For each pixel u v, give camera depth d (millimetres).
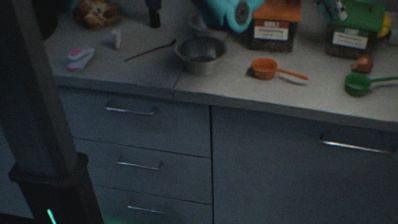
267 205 1643
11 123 957
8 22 771
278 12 1331
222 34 1440
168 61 1399
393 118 1247
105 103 1435
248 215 1708
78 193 1111
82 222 1185
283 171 1500
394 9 1563
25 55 829
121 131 1515
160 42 1464
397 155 1348
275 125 1363
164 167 1605
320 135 1348
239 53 1427
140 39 1475
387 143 1323
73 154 1080
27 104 905
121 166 1648
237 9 1009
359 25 1305
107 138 1554
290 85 1329
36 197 1120
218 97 1304
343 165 1425
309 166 1459
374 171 1415
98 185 1766
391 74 1372
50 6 842
